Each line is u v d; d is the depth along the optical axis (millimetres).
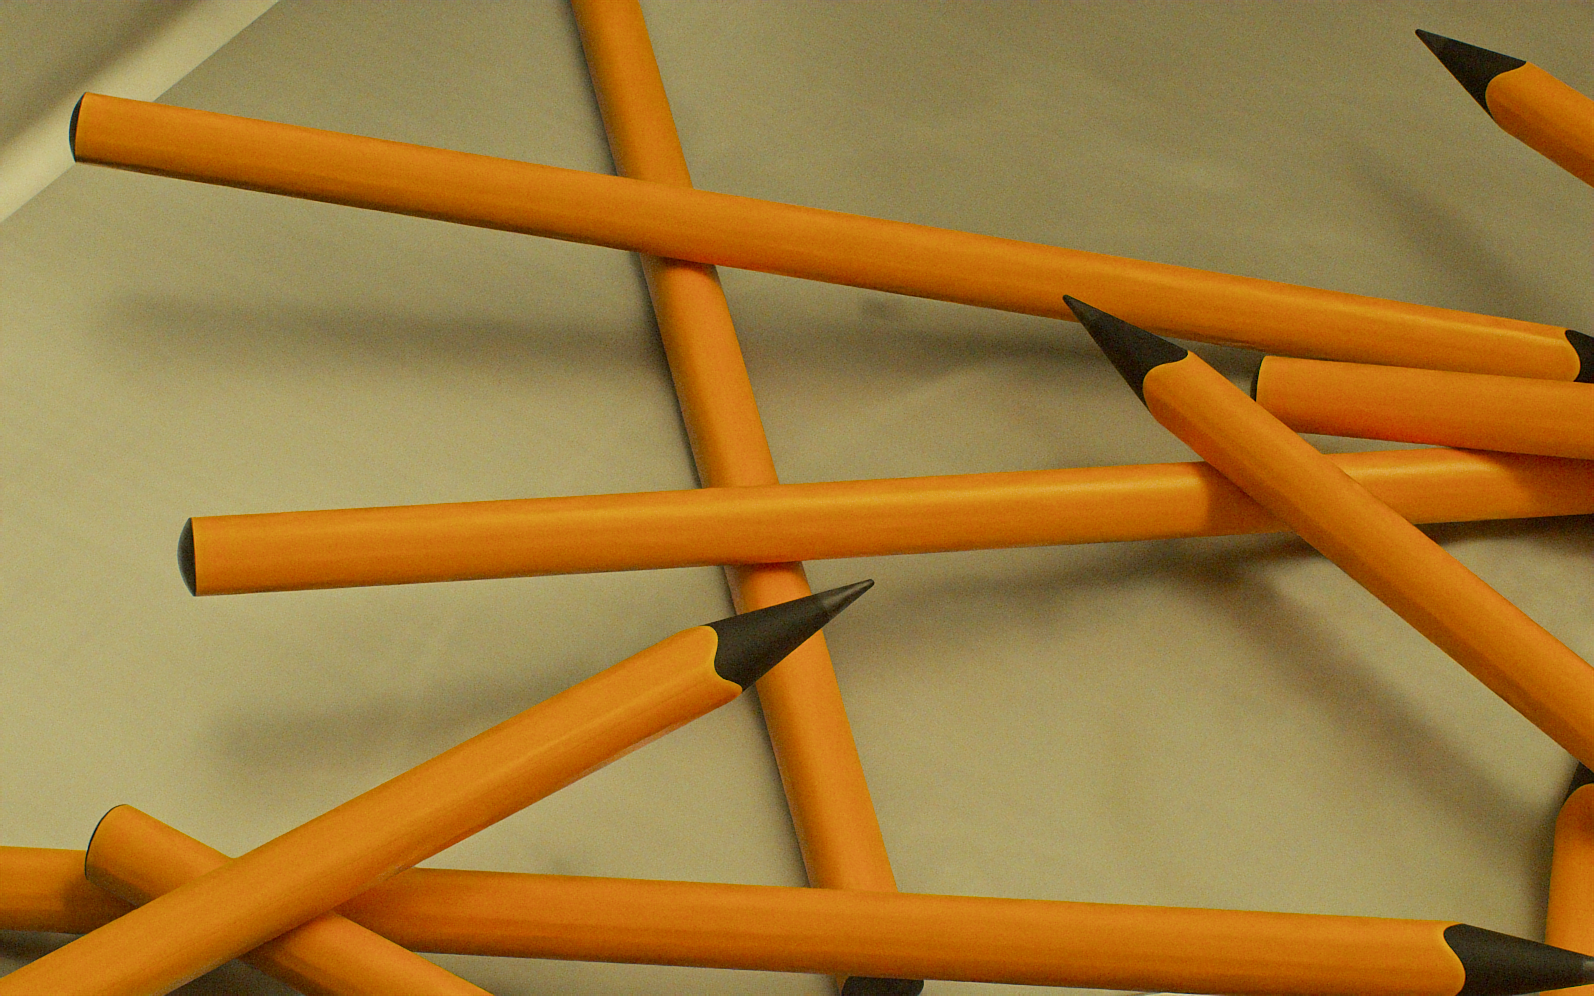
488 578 386
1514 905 375
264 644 394
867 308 433
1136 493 397
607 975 366
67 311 428
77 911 360
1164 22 471
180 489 409
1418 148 456
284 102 455
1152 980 351
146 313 428
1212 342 424
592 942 355
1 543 403
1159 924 351
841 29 468
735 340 421
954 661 396
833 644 397
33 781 380
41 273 432
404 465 413
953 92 460
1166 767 386
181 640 394
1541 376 422
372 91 457
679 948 355
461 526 383
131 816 354
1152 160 452
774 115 456
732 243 422
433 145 450
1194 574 405
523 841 377
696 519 388
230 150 421
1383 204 448
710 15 469
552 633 396
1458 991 349
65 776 381
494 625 397
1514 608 377
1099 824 381
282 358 424
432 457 414
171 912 339
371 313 429
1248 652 398
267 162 422
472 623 397
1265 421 394
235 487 410
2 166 442
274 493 409
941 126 456
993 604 401
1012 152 453
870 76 462
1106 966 351
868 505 391
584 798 381
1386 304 422
